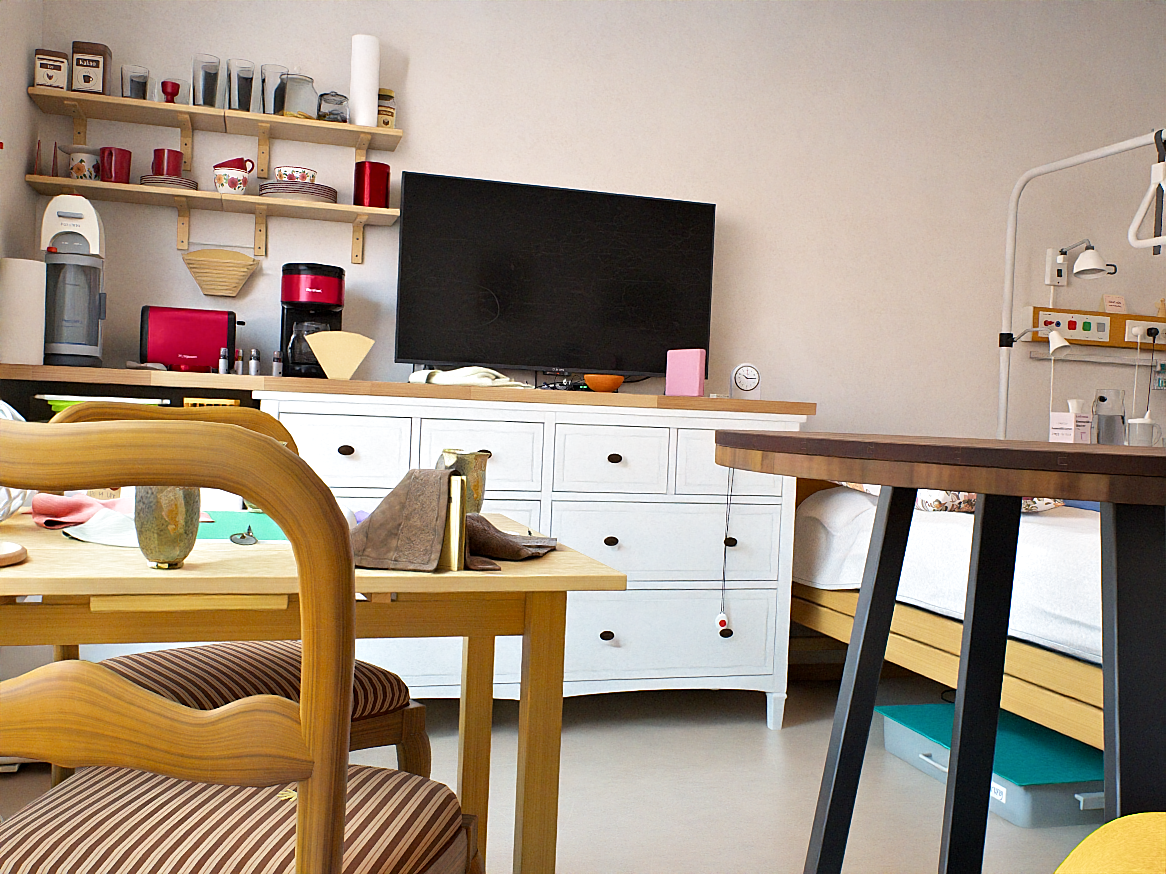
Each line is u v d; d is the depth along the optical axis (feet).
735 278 12.152
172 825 3.513
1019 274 13.251
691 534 10.154
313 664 2.805
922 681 12.751
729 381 12.170
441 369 11.219
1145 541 3.916
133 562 3.948
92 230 8.886
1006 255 12.599
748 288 12.202
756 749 9.854
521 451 9.651
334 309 10.038
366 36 10.401
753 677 10.394
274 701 2.878
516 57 11.345
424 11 11.052
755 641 10.382
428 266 10.657
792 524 10.456
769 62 12.189
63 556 4.019
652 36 11.775
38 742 2.920
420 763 5.807
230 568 3.907
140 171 10.320
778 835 7.839
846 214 12.533
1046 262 13.333
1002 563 5.369
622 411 9.901
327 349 9.403
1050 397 13.441
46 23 10.046
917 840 7.858
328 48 10.788
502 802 8.258
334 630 2.771
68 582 3.594
